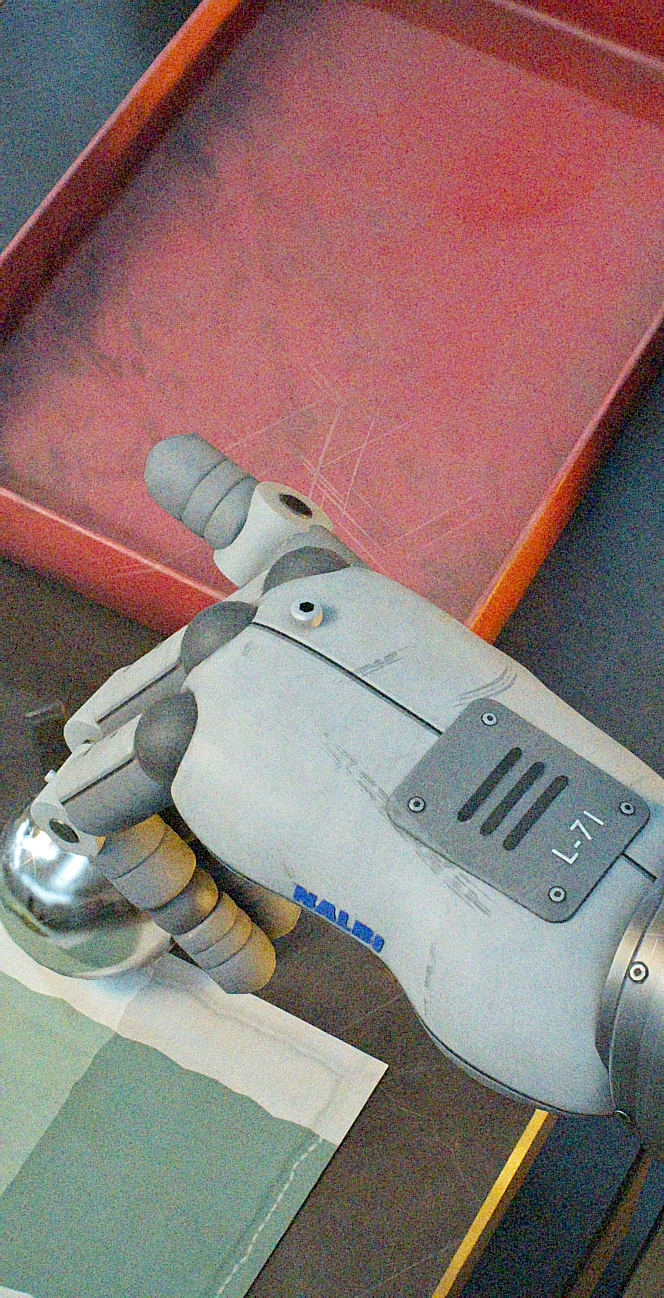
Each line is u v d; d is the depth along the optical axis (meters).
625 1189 1.088
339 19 0.844
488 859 0.523
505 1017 0.517
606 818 0.530
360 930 0.531
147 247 0.799
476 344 0.785
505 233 0.804
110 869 0.590
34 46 0.841
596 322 0.789
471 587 0.745
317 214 0.806
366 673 0.543
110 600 0.735
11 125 0.825
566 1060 0.516
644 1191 1.482
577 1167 1.089
